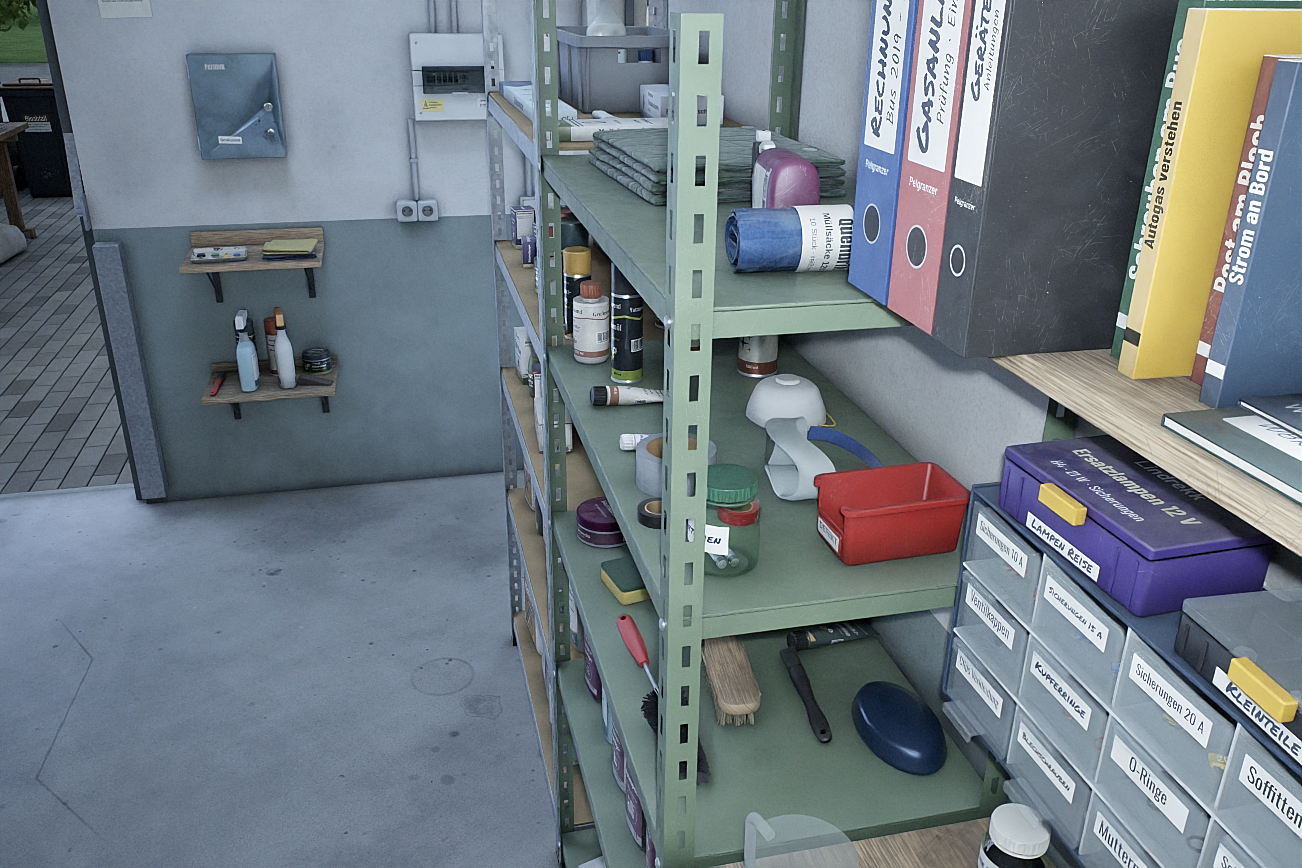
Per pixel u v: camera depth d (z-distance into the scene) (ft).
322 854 7.883
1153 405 2.249
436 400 13.310
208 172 11.672
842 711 4.878
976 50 2.342
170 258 11.924
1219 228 2.281
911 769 4.484
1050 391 2.455
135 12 10.917
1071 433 3.685
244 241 11.999
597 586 5.838
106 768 8.695
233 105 11.222
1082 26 2.253
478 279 12.839
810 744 4.666
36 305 20.379
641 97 7.043
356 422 13.176
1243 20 2.106
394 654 10.185
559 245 5.999
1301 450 1.980
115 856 7.840
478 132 12.177
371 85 11.718
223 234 11.917
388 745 8.995
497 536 12.324
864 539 3.899
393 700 9.547
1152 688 2.638
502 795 8.469
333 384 12.161
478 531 12.427
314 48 11.442
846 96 5.293
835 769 4.522
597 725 6.485
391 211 12.291
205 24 11.112
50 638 10.354
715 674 4.888
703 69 2.907
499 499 13.182
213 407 12.687
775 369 5.809
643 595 5.690
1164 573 2.687
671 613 3.583
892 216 2.808
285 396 11.875
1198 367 2.355
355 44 11.521
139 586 11.238
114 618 10.684
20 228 25.104
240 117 11.282
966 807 4.326
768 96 6.363
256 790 8.485
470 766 8.772
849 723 4.800
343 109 11.746
